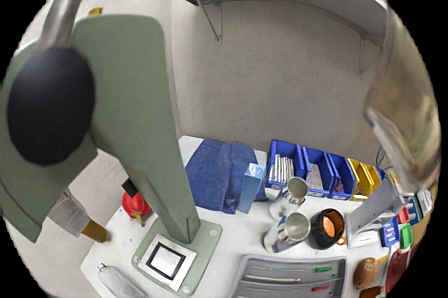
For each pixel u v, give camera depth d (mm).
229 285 163
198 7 265
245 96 435
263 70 357
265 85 385
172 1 253
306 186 236
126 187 128
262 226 275
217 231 257
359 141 316
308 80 313
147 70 75
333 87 281
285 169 403
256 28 274
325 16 142
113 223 252
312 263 158
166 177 130
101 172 261
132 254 198
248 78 392
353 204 254
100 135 55
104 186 271
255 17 249
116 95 59
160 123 106
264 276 169
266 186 366
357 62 175
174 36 361
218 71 411
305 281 131
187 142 561
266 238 224
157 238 225
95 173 241
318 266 150
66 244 98
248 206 282
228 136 562
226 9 254
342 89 266
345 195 262
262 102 425
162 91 98
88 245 174
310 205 300
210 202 334
